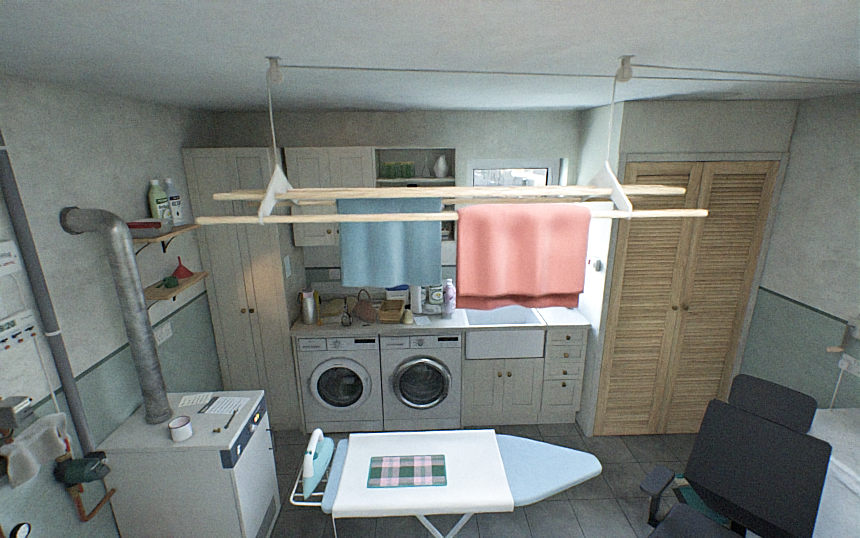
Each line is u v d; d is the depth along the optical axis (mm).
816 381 2469
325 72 1499
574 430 3257
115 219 1780
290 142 3141
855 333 2183
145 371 1958
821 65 1461
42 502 1628
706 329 2952
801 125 2534
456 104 2649
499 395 3177
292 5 799
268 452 2362
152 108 2351
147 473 1915
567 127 3178
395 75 1575
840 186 2307
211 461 1908
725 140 2586
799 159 2552
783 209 2670
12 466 1450
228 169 2656
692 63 1402
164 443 1900
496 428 3290
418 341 3006
